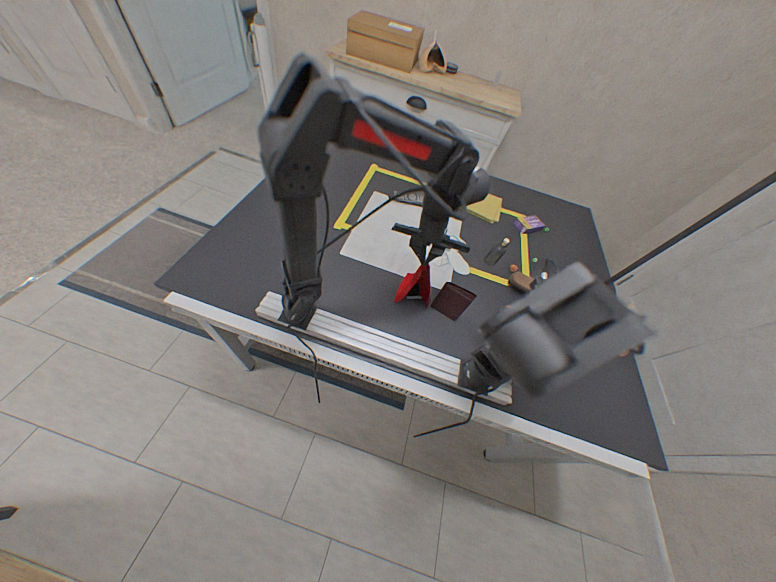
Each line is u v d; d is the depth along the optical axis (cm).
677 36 100.2
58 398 105.0
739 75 103.2
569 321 25.7
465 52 120.8
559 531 108.1
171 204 170.7
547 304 24.7
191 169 192.1
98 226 152.3
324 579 89.6
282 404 117.0
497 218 97.6
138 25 168.4
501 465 118.0
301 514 97.8
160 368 116.9
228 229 74.7
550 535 106.8
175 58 196.1
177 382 115.0
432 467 113.1
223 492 97.6
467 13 111.2
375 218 87.5
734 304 109.4
